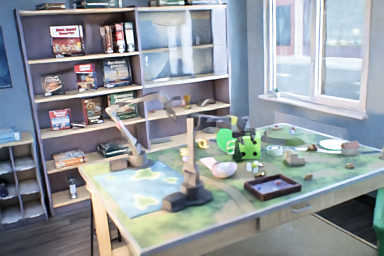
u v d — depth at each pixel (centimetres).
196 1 409.9
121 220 181.0
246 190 205.3
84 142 414.6
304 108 420.8
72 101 399.5
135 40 390.7
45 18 370.8
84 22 389.0
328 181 210.2
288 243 270.9
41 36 372.4
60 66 386.6
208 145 283.2
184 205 189.3
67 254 314.9
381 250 190.5
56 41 362.0
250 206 186.9
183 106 457.5
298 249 263.0
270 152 257.0
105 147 405.3
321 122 399.3
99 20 395.8
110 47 377.4
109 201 202.3
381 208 203.4
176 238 162.2
